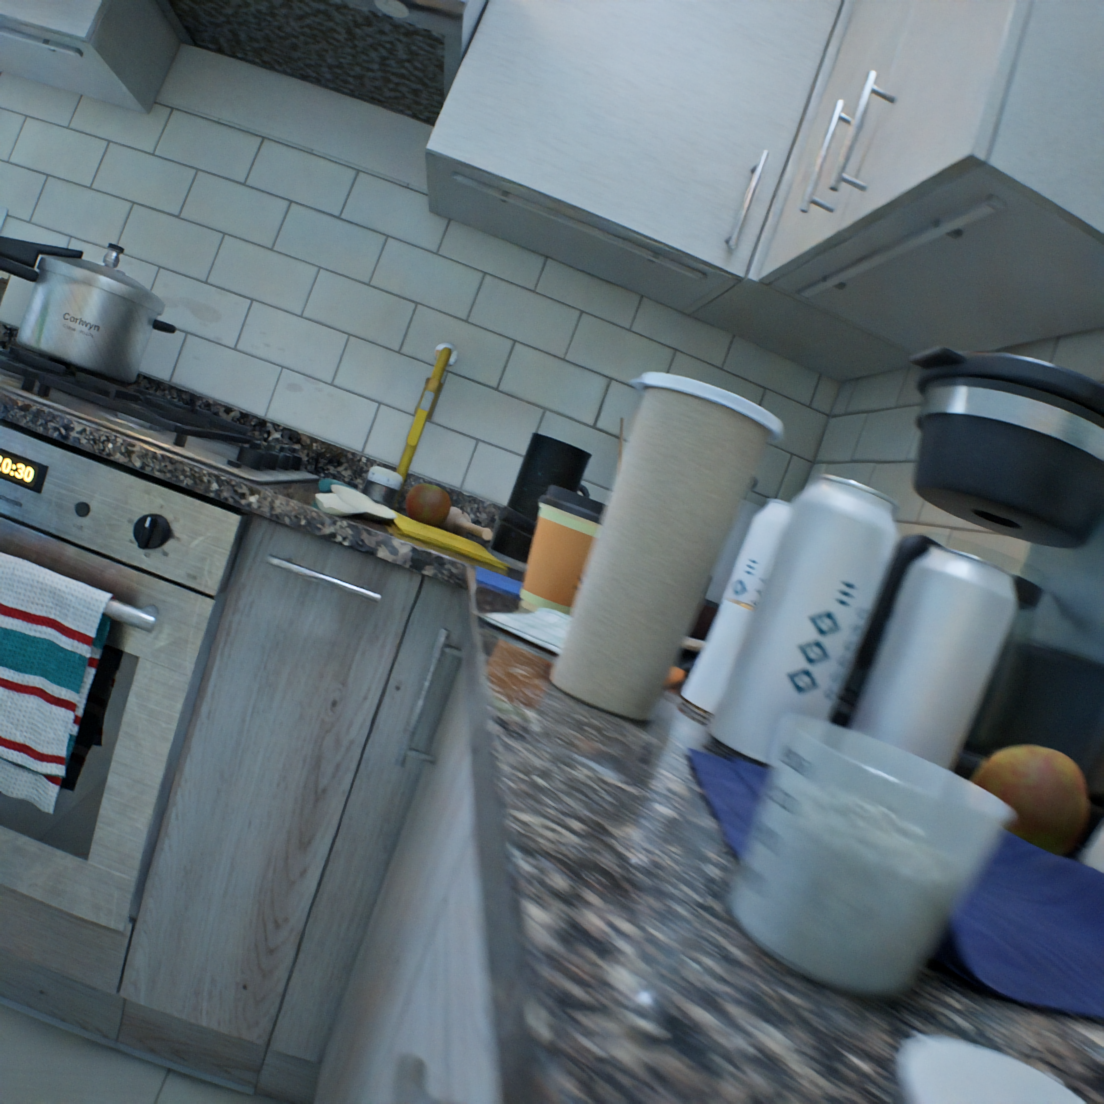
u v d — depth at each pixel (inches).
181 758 41.34
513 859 9.43
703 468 18.36
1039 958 11.38
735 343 65.89
